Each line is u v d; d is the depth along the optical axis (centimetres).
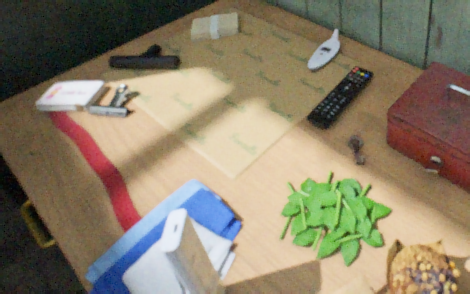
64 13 84.5
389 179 59.2
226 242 50.3
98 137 67.1
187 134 67.3
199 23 94.1
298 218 53.0
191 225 37.6
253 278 47.8
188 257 36.1
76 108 71.8
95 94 74.6
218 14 101.7
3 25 76.5
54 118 71.0
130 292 45.5
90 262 49.6
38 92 77.1
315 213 52.8
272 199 56.7
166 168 61.5
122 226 53.5
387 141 64.1
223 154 63.6
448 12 70.8
